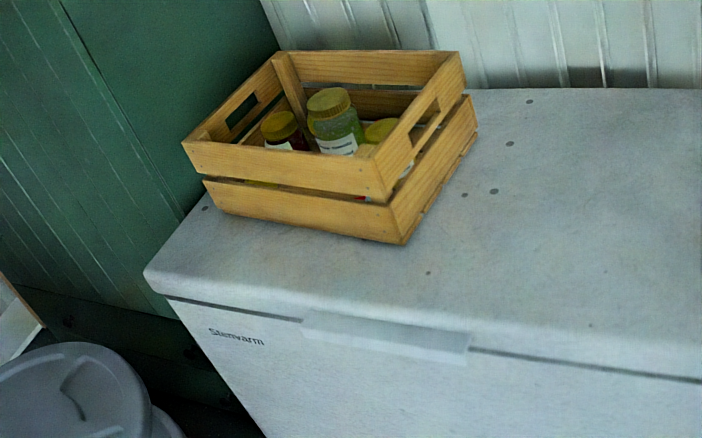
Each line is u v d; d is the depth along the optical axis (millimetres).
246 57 1433
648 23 1125
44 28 1073
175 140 1281
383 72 1143
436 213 1030
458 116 1069
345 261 1015
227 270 1086
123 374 1148
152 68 1218
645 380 794
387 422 1155
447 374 969
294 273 1031
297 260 1050
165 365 1859
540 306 840
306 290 995
